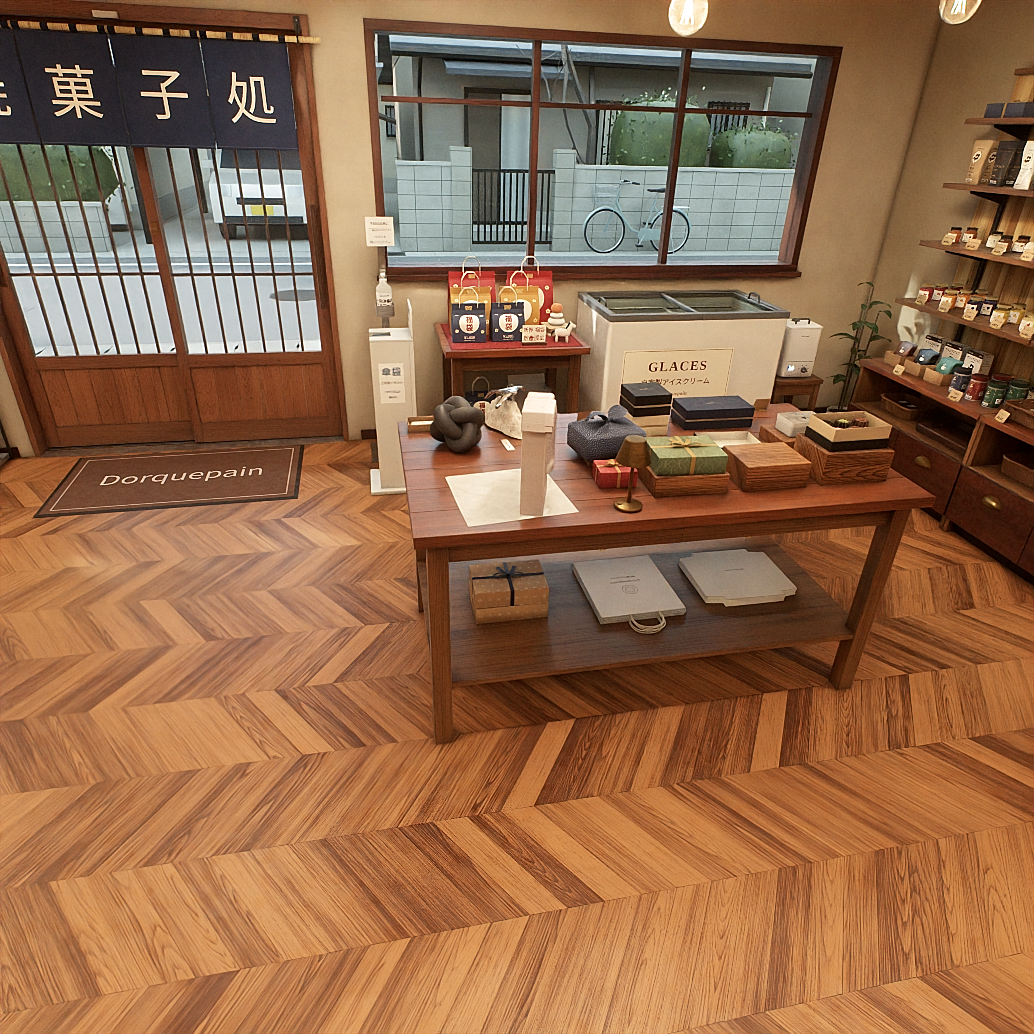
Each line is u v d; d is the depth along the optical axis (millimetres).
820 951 1611
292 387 4021
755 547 2737
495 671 2066
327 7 3177
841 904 1712
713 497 1962
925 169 3901
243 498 3475
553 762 2075
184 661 2420
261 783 1980
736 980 1550
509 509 1864
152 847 1796
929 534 3354
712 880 1758
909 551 3209
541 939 1618
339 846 1813
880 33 3699
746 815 1930
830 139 3909
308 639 2542
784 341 4010
